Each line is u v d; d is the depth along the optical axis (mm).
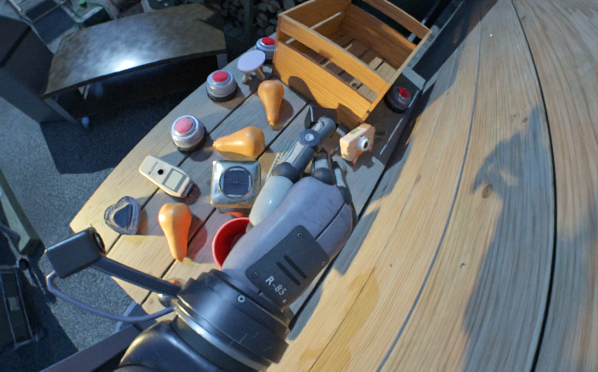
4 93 790
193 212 450
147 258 401
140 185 444
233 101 553
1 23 575
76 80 862
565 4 150
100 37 980
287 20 417
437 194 267
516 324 84
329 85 502
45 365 711
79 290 916
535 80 169
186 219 399
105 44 967
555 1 171
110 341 558
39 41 828
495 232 142
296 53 483
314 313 378
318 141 141
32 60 814
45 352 737
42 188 1030
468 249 162
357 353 196
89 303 909
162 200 445
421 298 177
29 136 1102
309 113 497
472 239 164
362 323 230
